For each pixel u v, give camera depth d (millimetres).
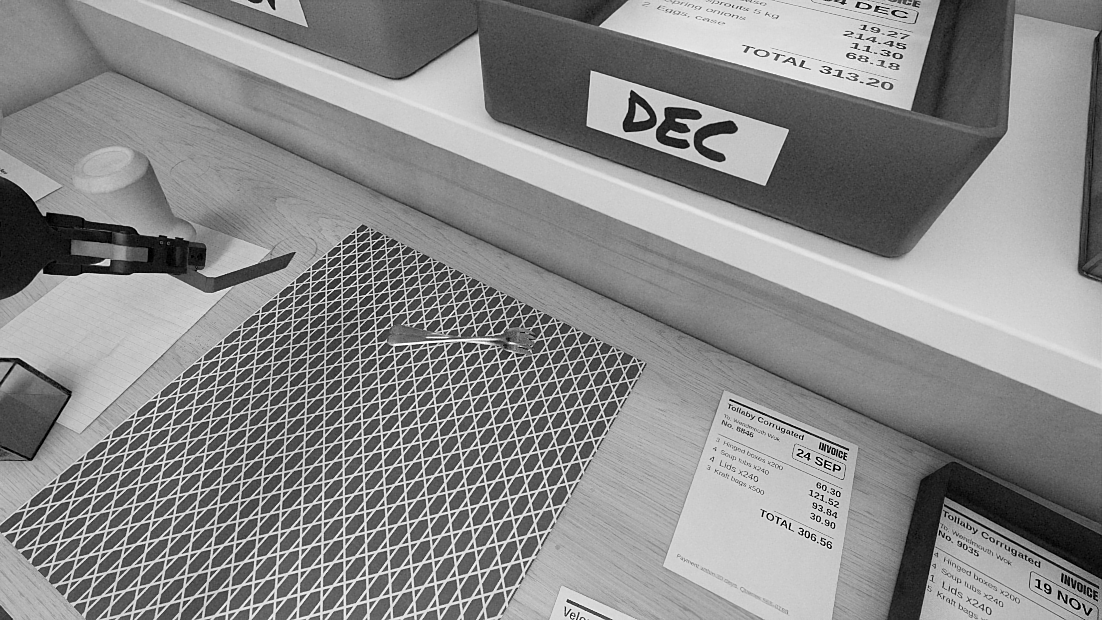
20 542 490
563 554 492
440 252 729
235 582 472
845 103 151
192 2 285
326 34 245
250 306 667
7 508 511
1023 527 504
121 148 577
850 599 472
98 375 601
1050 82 254
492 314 661
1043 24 292
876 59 249
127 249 323
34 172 821
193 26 286
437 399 587
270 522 504
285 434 559
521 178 231
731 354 638
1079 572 481
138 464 537
